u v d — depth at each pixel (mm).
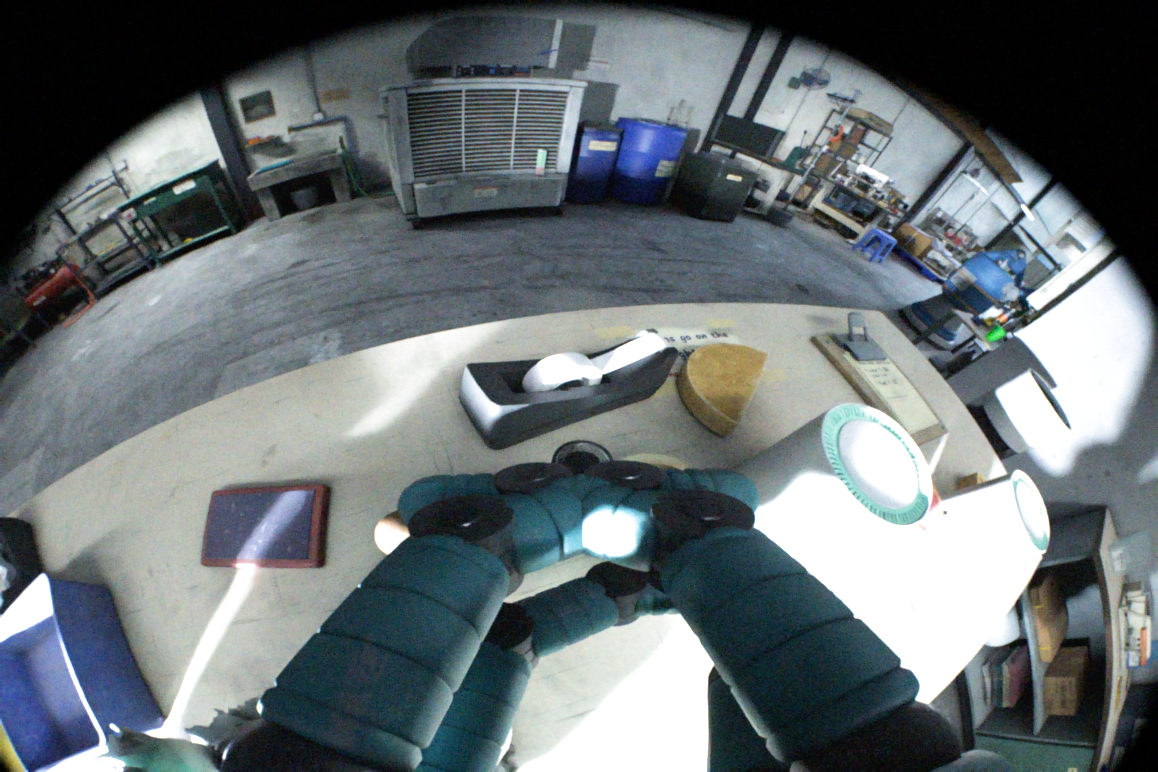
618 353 267
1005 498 204
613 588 93
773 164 1853
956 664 259
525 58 644
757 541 52
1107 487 573
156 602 205
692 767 213
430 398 296
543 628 83
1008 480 207
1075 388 604
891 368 384
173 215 1388
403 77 960
